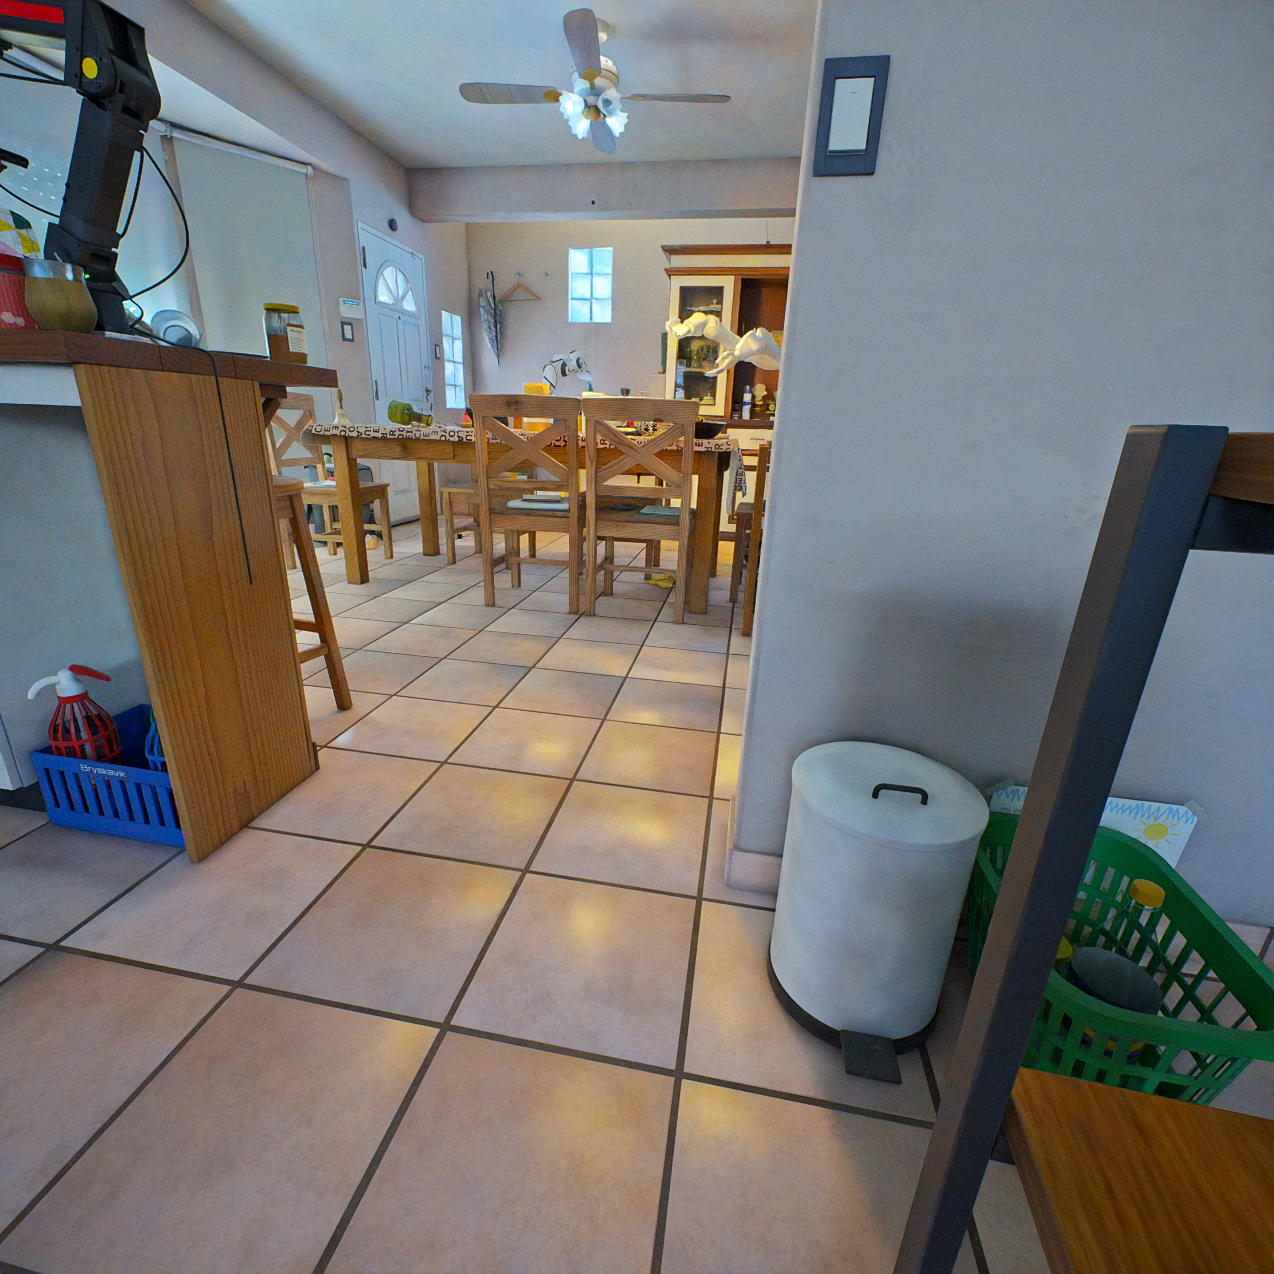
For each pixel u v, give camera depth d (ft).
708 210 14.371
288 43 10.206
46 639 4.085
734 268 13.902
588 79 9.235
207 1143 2.413
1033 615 3.064
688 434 8.060
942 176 2.587
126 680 4.652
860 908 2.637
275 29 9.845
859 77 2.520
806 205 2.707
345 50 10.341
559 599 10.023
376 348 14.613
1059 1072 2.473
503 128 12.890
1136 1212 0.947
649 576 11.450
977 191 2.582
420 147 13.948
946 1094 1.200
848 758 2.943
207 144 11.285
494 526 9.093
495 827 4.351
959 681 3.231
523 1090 2.648
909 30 2.461
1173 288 2.566
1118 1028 2.177
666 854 4.143
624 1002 3.069
